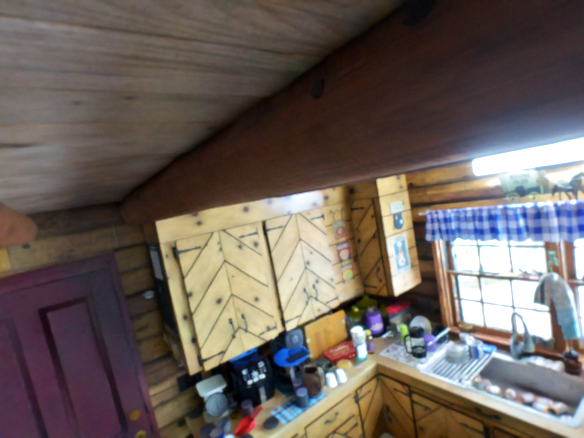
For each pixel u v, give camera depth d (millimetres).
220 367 2259
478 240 2288
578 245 1837
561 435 1455
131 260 1960
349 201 2613
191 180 832
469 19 247
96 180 1018
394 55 304
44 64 298
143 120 519
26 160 622
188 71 373
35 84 332
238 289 1972
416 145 347
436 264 2478
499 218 1990
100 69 329
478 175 2133
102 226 1885
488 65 248
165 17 265
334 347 2573
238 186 677
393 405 2303
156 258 1824
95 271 1834
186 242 1791
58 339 1724
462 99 276
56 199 1296
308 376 2045
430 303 2591
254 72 412
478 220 2099
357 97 349
